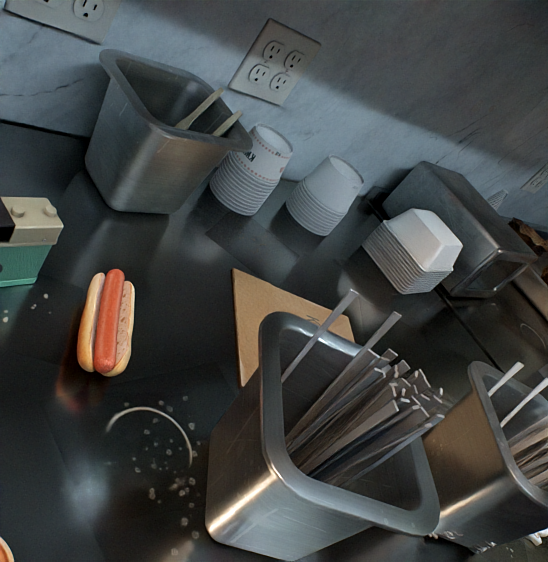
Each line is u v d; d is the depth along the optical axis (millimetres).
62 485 424
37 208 497
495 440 539
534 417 668
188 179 698
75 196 670
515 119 1324
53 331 517
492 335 1127
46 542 390
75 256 600
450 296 1141
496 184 1570
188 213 788
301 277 847
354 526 422
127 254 652
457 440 612
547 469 559
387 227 1022
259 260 811
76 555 396
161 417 520
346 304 463
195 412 547
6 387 452
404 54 952
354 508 369
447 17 931
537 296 1402
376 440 410
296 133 979
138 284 627
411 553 584
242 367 626
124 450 474
